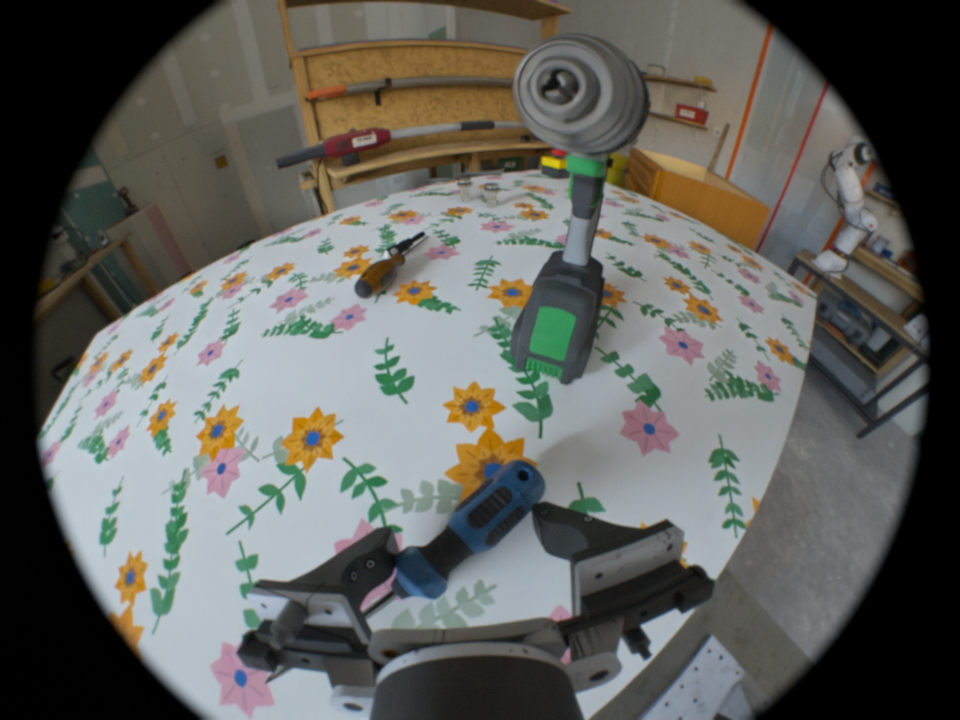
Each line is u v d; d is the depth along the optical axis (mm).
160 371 254
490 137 1261
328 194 1049
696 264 395
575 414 218
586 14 1640
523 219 480
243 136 1481
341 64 708
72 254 718
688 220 555
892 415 664
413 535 160
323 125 849
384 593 135
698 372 242
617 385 235
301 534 155
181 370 254
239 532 149
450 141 1182
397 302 316
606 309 304
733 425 200
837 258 830
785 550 629
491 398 229
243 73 1153
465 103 1072
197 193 1519
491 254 387
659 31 1313
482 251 393
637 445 197
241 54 1047
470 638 58
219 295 364
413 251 400
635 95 65
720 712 173
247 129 1464
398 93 906
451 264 370
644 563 80
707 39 1092
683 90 1522
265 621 68
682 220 548
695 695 203
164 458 178
